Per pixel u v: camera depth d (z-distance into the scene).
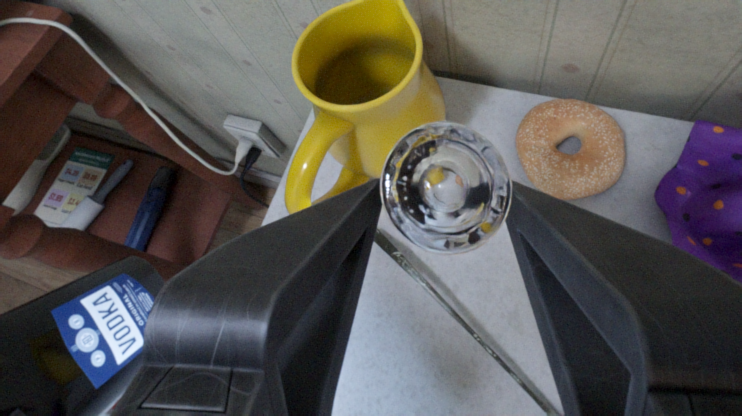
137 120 0.785
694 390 0.059
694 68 0.346
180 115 0.960
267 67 0.599
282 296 0.071
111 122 1.273
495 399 0.303
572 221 0.097
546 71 0.410
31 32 0.589
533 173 0.358
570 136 0.381
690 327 0.061
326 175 0.410
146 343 0.068
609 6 0.319
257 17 0.492
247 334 0.066
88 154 1.247
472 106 0.420
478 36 0.397
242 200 1.159
